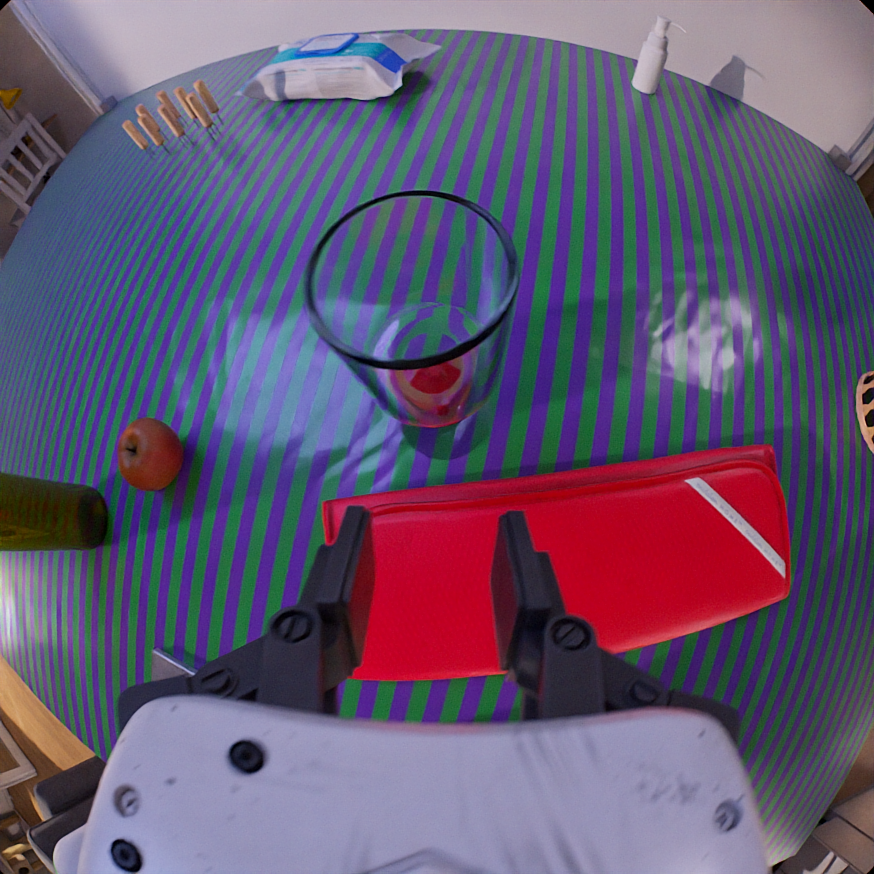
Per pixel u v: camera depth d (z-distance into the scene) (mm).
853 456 292
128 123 366
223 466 348
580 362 338
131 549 343
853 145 303
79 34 281
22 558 356
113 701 312
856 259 331
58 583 344
